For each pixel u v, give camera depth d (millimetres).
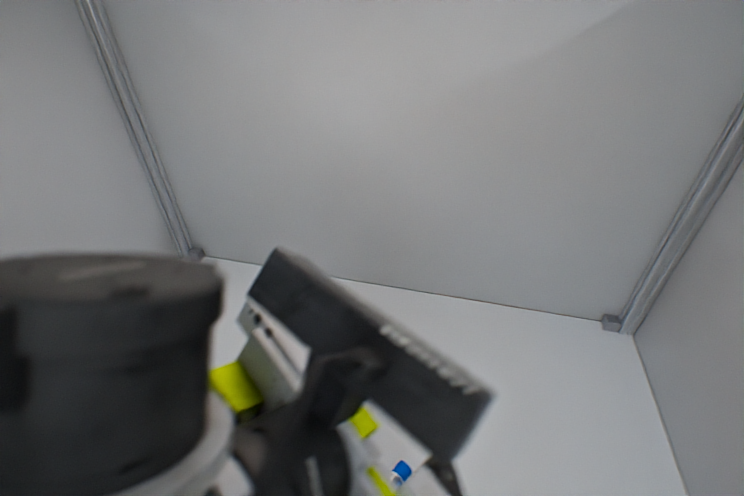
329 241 917
